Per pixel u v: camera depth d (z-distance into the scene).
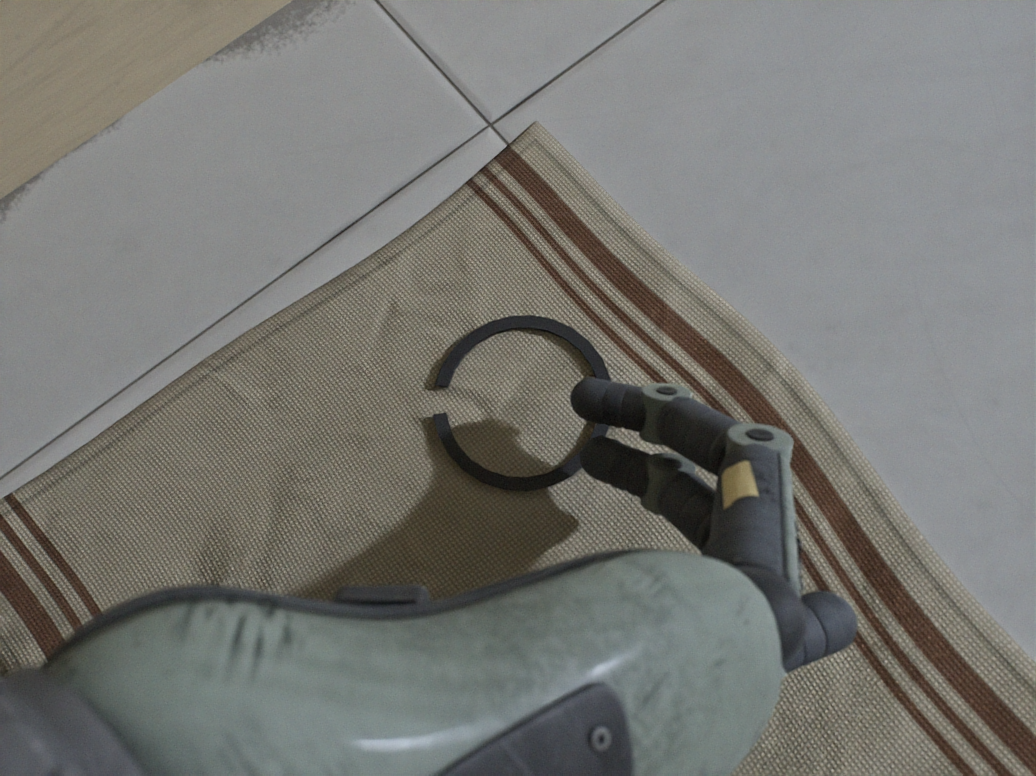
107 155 0.290
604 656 0.090
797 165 0.257
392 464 0.242
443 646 0.085
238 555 0.239
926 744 0.203
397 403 0.248
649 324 0.246
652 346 0.244
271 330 0.260
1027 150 0.250
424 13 0.293
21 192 0.289
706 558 0.111
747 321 0.243
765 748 0.207
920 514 0.221
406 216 0.268
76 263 0.277
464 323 0.253
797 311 0.243
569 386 0.243
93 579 0.242
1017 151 0.250
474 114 0.277
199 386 0.257
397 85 0.285
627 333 0.246
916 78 0.262
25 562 0.246
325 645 0.077
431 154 0.274
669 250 0.254
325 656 0.075
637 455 0.207
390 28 0.293
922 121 0.257
